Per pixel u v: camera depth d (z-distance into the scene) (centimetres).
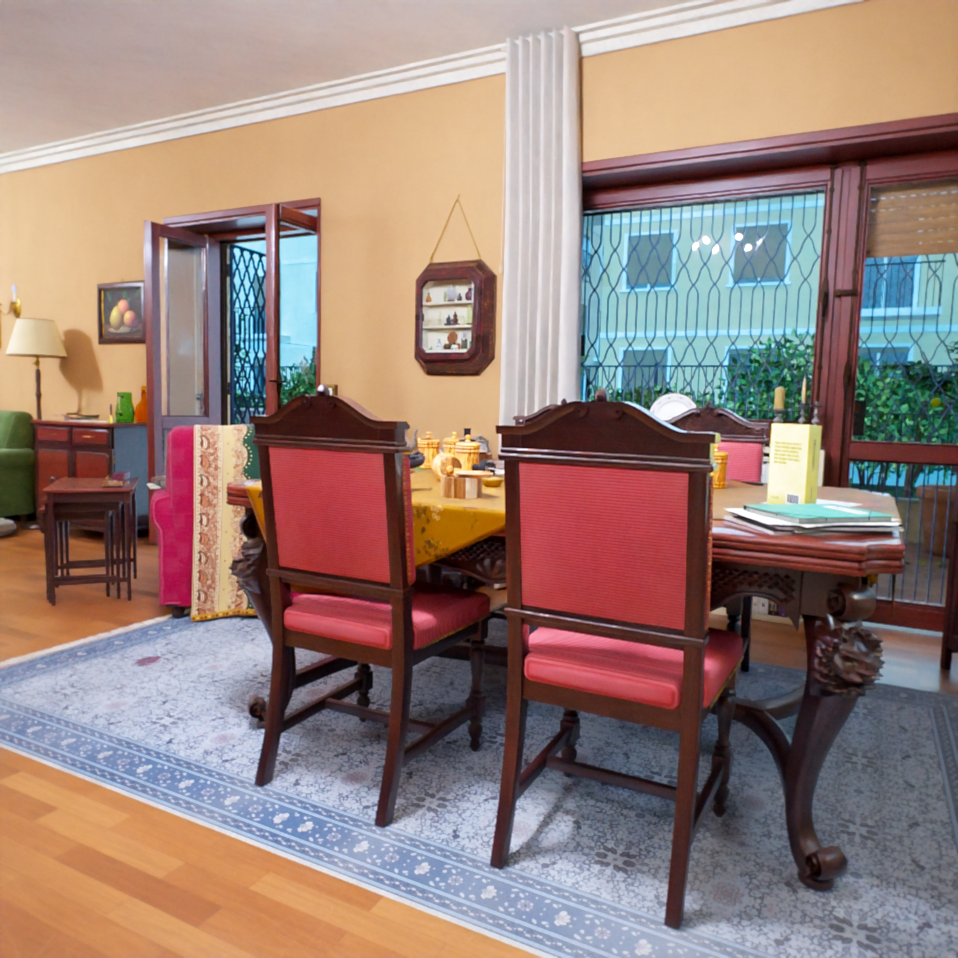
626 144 381.0
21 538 538.4
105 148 555.8
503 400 408.8
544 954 141.8
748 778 211.5
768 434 381.8
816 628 156.6
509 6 360.2
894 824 189.6
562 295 388.8
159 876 162.5
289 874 164.3
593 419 150.0
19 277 619.1
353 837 178.0
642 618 153.7
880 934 149.3
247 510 229.4
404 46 403.2
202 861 168.1
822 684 154.3
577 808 193.4
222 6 366.8
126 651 303.8
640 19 364.9
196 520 339.7
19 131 548.8
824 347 367.0
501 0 355.0
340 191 464.4
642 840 179.8
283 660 203.3
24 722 235.8
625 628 154.9
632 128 379.0
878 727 248.4
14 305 609.9
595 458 151.0
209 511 341.6
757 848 177.7
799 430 192.9
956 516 302.5
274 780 203.7
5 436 593.0
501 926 148.8
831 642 152.2
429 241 437.9
